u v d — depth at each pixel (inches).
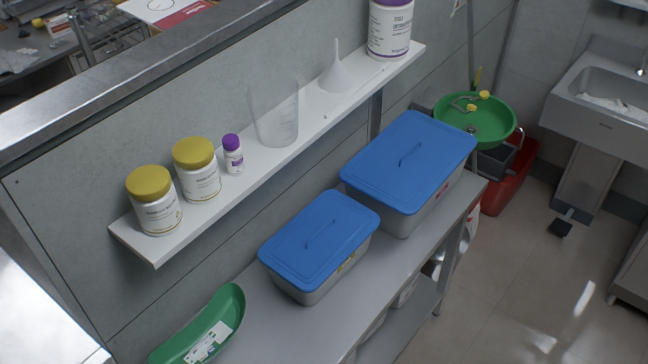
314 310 58.12
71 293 43.02
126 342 51.64
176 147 41.98
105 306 46.93
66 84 36.98
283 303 58.78
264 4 44.92
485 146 73.86
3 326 29.09
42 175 36.05
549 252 105.02
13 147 32.84
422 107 78.57
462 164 69.13
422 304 88.12
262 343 55.44
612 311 95.65
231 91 47.38
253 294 59.64
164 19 49.16
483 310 96.09
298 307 58.40
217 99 46.40
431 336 92.60
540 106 108.26
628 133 81.81
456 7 78.08
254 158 48.22
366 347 82.85
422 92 80.70
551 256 104.33
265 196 59.79
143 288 49.99
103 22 49.40
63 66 100.97
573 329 93.24
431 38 76.12
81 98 35.81
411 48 60.98
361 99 54.76
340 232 59.06
